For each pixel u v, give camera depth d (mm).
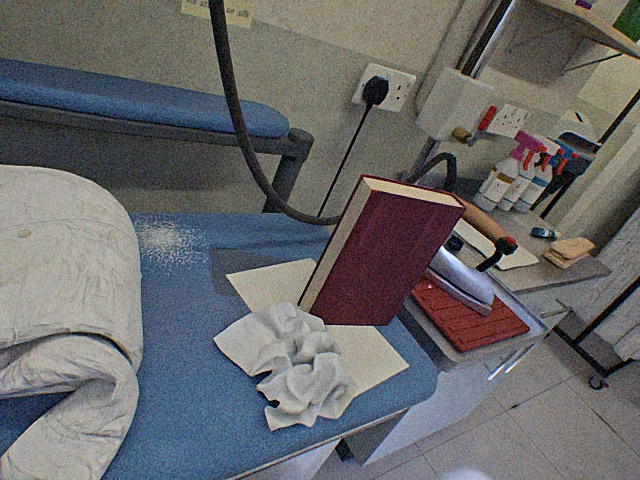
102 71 671
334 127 978
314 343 514
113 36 647
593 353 2692
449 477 1575
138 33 661
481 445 1754
